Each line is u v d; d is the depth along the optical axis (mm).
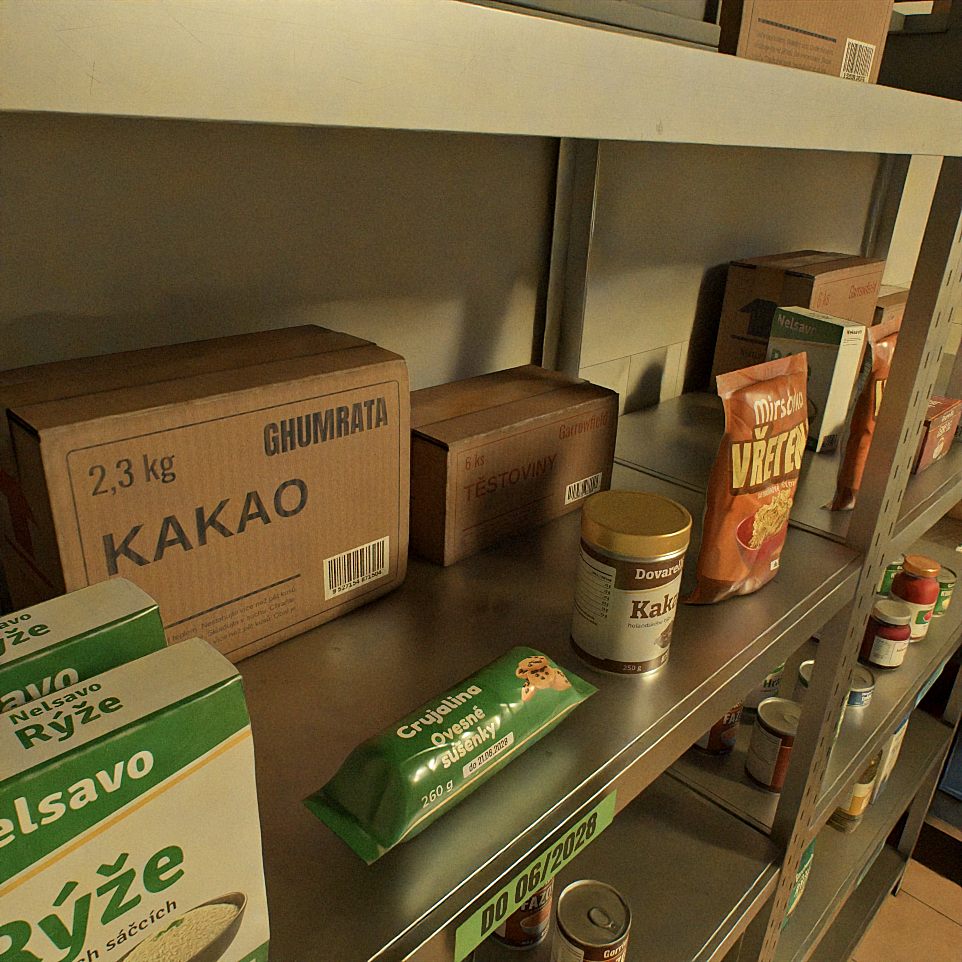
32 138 583
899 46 1031
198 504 565
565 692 553
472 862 473
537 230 1004
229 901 372
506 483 815
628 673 640
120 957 336
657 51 335
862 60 791
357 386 634
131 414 511
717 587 728
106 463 508
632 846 1025
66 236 620
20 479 523
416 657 653
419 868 468
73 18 182
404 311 889
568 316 1058
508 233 968
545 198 996
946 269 715
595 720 593
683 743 616
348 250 810
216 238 707
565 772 544
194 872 350
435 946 436
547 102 299
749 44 640
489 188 923
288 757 544
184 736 324
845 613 896
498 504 816
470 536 800
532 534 863
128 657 377
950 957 1984
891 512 843
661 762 595
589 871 988
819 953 1846
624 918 811
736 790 1123
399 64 248
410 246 866
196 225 690
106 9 187
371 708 594
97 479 507
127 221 649
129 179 640
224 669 341
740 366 1331
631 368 1260
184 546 567
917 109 559
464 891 456
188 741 326
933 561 1459
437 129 266
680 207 1218
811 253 1437
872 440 827
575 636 659
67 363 599
